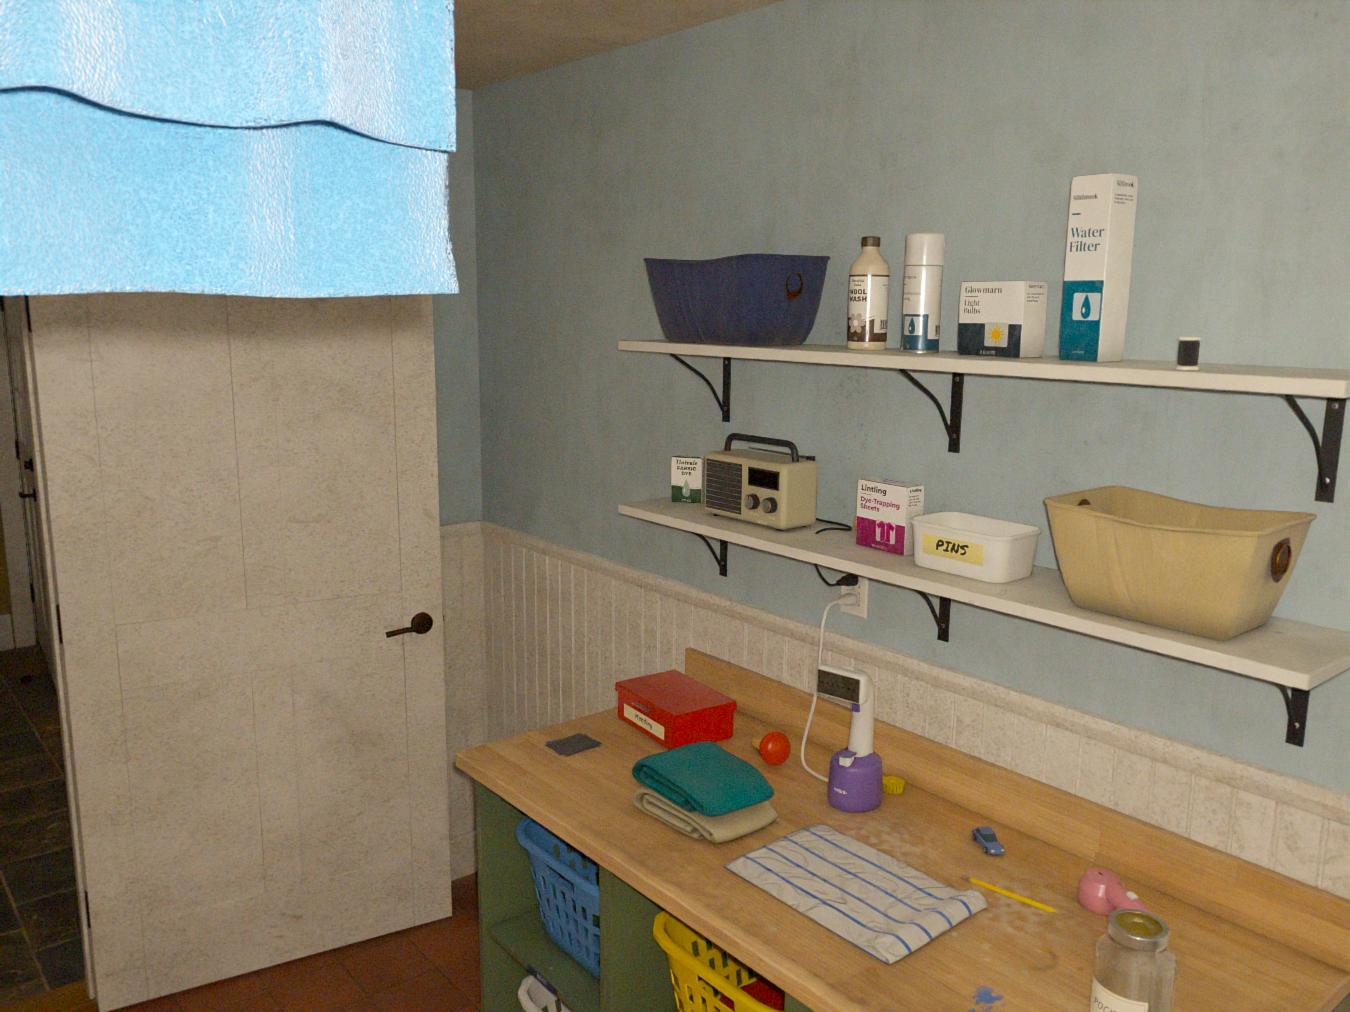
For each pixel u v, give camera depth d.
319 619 2.927
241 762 2.898
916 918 1.640
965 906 1.667
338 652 2.968
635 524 2.769
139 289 0.539
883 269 1.922
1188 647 1.443
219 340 2.698
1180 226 1.627
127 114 0.526
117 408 2.612
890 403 2.089
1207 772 1.673
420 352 2.941
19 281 0.491
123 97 0.483
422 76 0.579
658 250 2.577
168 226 0.542
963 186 1.910
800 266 2.076
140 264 0.538
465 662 3.425
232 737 2.875
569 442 2.961
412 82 0.577
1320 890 1.569
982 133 1.869
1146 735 1.739
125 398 2.617
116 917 2.797
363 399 2.896
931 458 2.029
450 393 3.250
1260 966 1.555
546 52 2.659
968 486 1.972
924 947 1.592
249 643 2.847
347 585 2.959
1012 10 1.800
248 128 0.548
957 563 1.793
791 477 2.104
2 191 0.483
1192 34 1.584
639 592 2.789
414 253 0.613
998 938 1.616
